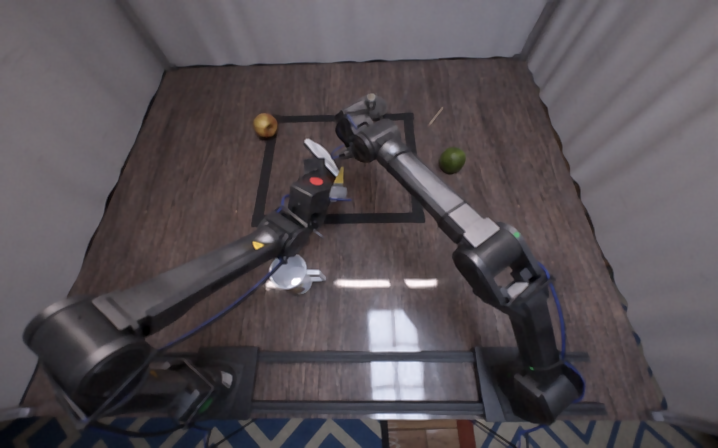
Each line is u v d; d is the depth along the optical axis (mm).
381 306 675
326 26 946
